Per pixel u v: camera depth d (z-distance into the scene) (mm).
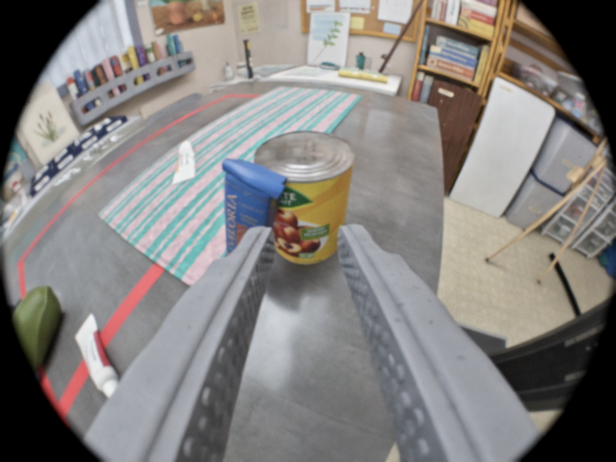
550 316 709
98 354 117
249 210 123
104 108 705
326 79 943
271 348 154
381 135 386
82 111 598
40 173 394
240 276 53
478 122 963
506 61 726
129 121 564
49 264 191
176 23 846
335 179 133
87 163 450
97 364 107
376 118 448
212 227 231
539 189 884
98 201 285
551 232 1042
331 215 160
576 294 742
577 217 864
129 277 190
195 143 378
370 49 1148
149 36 760
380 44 1091
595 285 730
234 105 540
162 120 535
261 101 533
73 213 269
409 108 523
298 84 682
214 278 50
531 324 714
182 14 835
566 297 752
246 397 128
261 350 153
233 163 109
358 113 466
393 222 238
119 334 148
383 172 302
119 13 521
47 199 339
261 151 153
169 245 215
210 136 393
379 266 55
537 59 573
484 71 735
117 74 683
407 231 229
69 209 279
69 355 118
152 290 183
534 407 189
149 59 813
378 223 237
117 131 521
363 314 53
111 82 667
